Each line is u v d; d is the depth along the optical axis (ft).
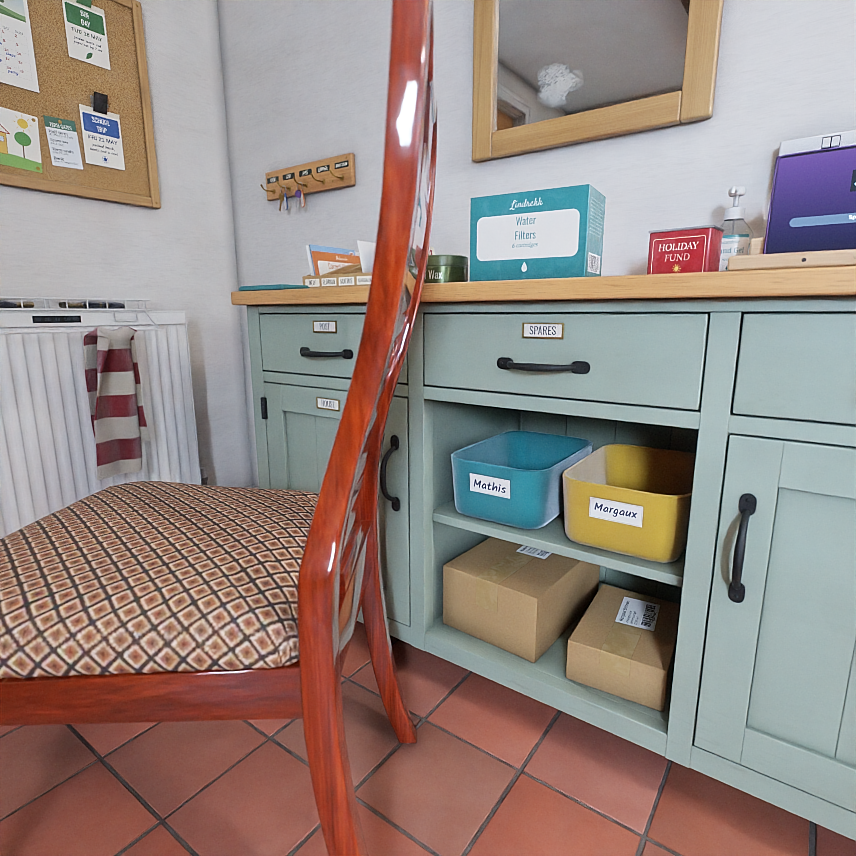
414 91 1.362
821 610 2.227
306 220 5.547
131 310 4.995
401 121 1.380
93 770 2.982
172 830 2.643
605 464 3.631
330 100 5.101
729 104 3.298
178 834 2.622
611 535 2.840
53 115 4.670
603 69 3.641
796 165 2.572
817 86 3.046
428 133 1.882
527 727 3.284
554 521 3.307
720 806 2.755
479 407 3.840
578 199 2.718
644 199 3.664
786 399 2.153
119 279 5.309
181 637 1.723
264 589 1.892
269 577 1.957
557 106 3.857
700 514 2.418
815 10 2.997
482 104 4.136
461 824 2.661
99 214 5.098
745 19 3.184
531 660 3.241
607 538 2.857
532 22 3.861
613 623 3.211
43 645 1.679
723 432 2.308
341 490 1.707
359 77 4.863
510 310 2.797
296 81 5.309
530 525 3.151
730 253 3.122
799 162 2.566
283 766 3.006
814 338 2.067
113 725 3.309
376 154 4.896
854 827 2.273
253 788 2.867
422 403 3.231
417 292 2.617
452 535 3.746
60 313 4.550
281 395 3.983
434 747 3.134
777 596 2.314
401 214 1.448
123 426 4.774
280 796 2.819
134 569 1.939
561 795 2.820
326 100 5.129
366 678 3.727
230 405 6.490
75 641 1.692
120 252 5.287
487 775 2.943
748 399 2.230
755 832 2.617
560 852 2.523
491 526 3.233
